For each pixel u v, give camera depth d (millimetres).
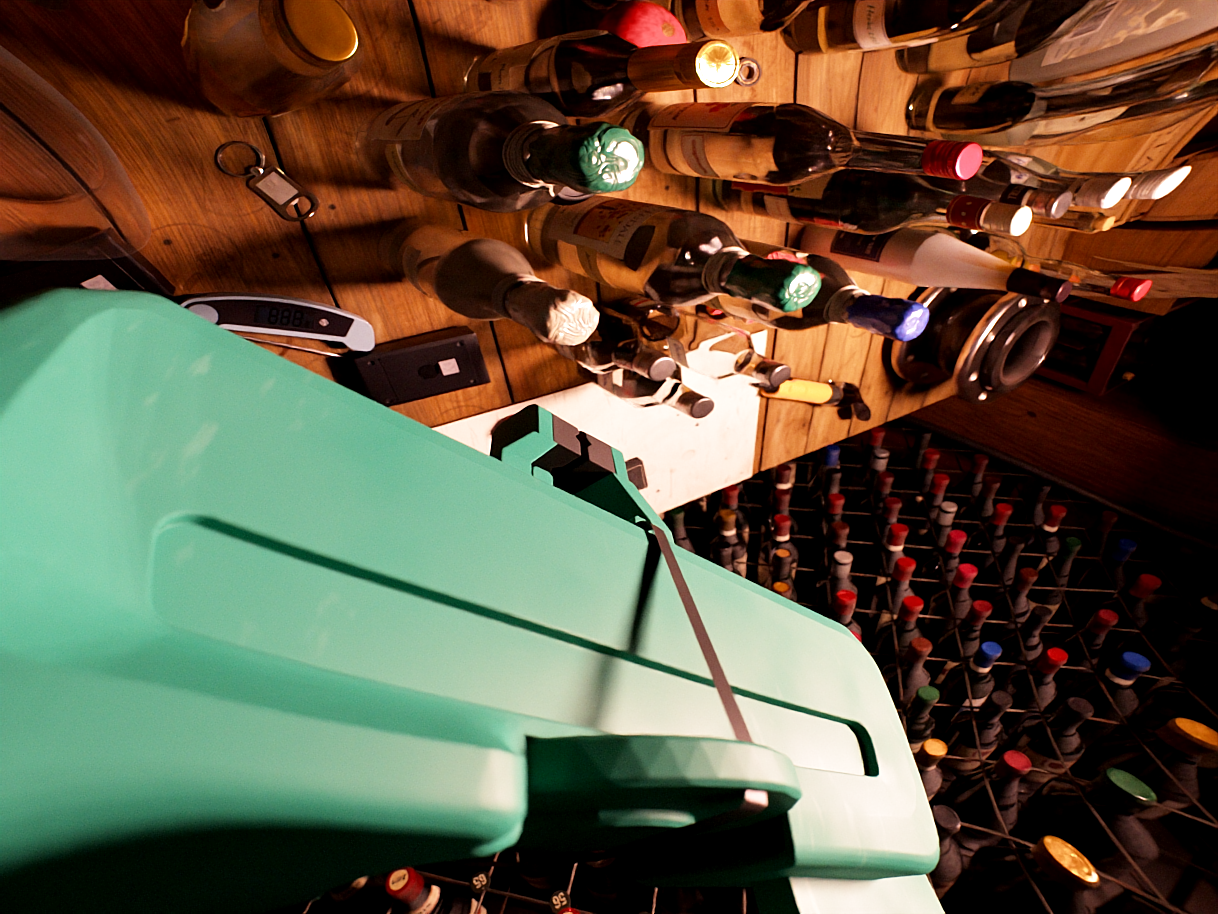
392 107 424
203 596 59
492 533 92
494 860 732
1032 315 856
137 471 60
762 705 116
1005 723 973
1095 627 928
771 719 115
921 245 643
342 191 482
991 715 822
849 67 641
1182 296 982
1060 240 1100
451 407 658
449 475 95
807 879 104
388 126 395
